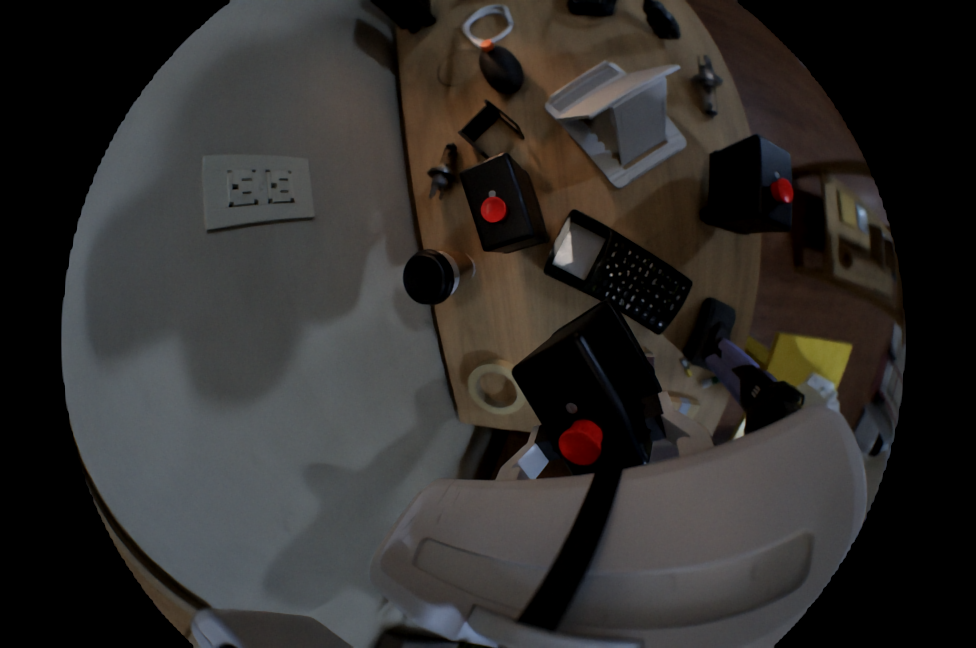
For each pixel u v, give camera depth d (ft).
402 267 1.111
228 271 0.399
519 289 1.075
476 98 0.751
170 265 0.239
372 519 0.846
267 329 0.526
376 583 0.199
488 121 0.757
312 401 0.668
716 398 0.884
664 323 0.823
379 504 0.903
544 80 0.629
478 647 0.657
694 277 0.757
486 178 0.559
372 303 0.939
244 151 0.343
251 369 0.476
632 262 0.781
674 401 0.945
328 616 0.454
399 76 0.834
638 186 0.712
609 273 0.832
